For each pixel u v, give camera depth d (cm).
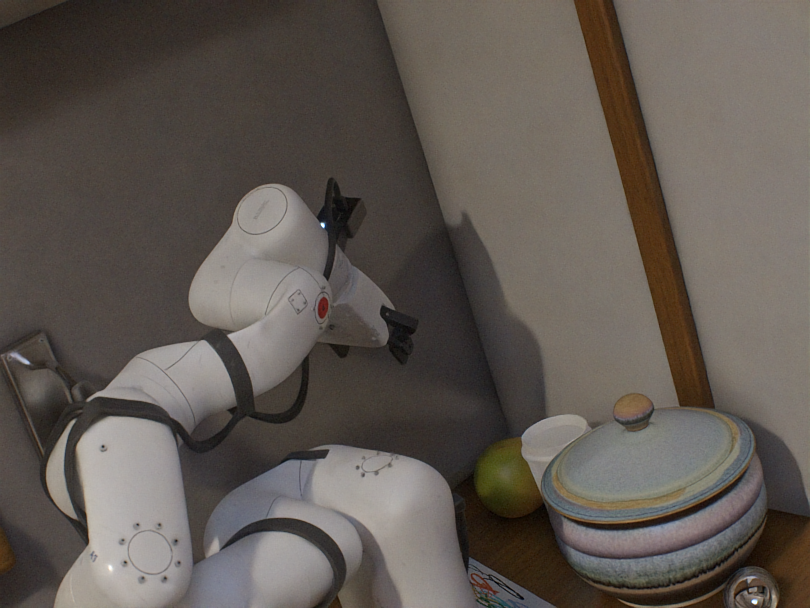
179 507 120.4
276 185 147.9
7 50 152.2
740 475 157.1
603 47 157.6
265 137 174.3
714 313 166.4
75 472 122.9
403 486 136.9
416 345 192.1
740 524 155.7
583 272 179.0
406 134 188.3
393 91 186.4
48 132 156.0
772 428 167.8
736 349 166.4
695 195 160.5
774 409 166.2
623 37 157.7
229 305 143.5
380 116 185.3
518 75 171.8
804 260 153.5
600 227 173.4
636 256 171.3
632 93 159.2
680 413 164.7
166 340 167.6
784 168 150.0
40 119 155.3
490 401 201.5
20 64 153.3
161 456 121.5
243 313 143.0
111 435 120.5
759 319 161.8
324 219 160.2
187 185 167.8
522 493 185.1
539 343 191.1
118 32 160.5
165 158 165.7
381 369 188.6
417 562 138.6
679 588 156.2
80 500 125.2
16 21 152.2
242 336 135.8
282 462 146.4
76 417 121.7
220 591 125.4
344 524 134.0
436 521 138.5
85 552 118.8
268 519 133.1
